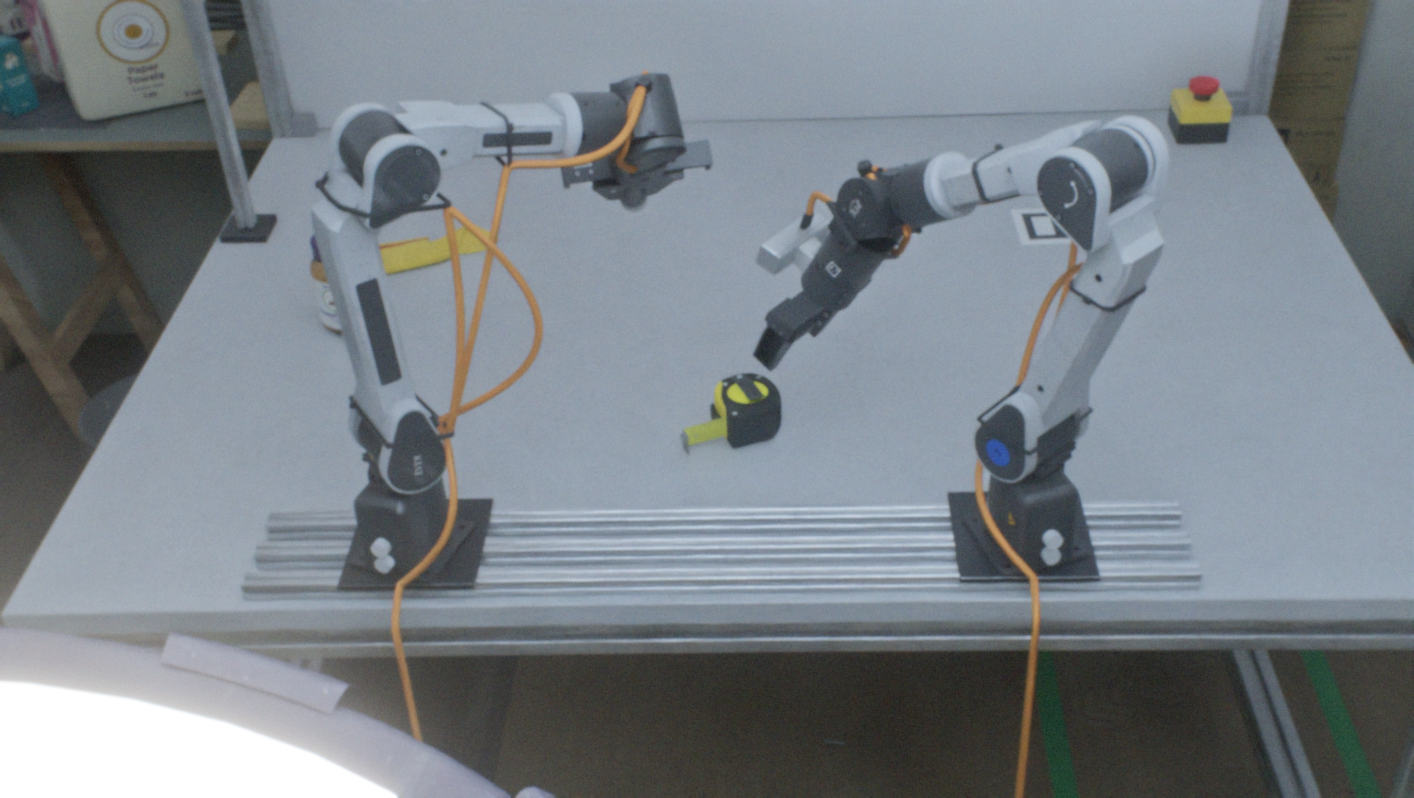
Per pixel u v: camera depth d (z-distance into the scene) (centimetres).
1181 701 252.8
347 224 131.2
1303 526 156.4
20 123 263.4
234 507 164.5
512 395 179.1
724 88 231.5
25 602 153.9
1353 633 152.6
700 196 215.9
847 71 229.6
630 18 225.6
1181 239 202.0
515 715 254.6
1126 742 246.3
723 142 228.9
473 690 259.9
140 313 330.8
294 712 34.6
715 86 231.3
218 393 181.4
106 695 33.9
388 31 227.6
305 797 31.2
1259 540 154.9
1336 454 165.4
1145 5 223.1
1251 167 216.8
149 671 34.4
